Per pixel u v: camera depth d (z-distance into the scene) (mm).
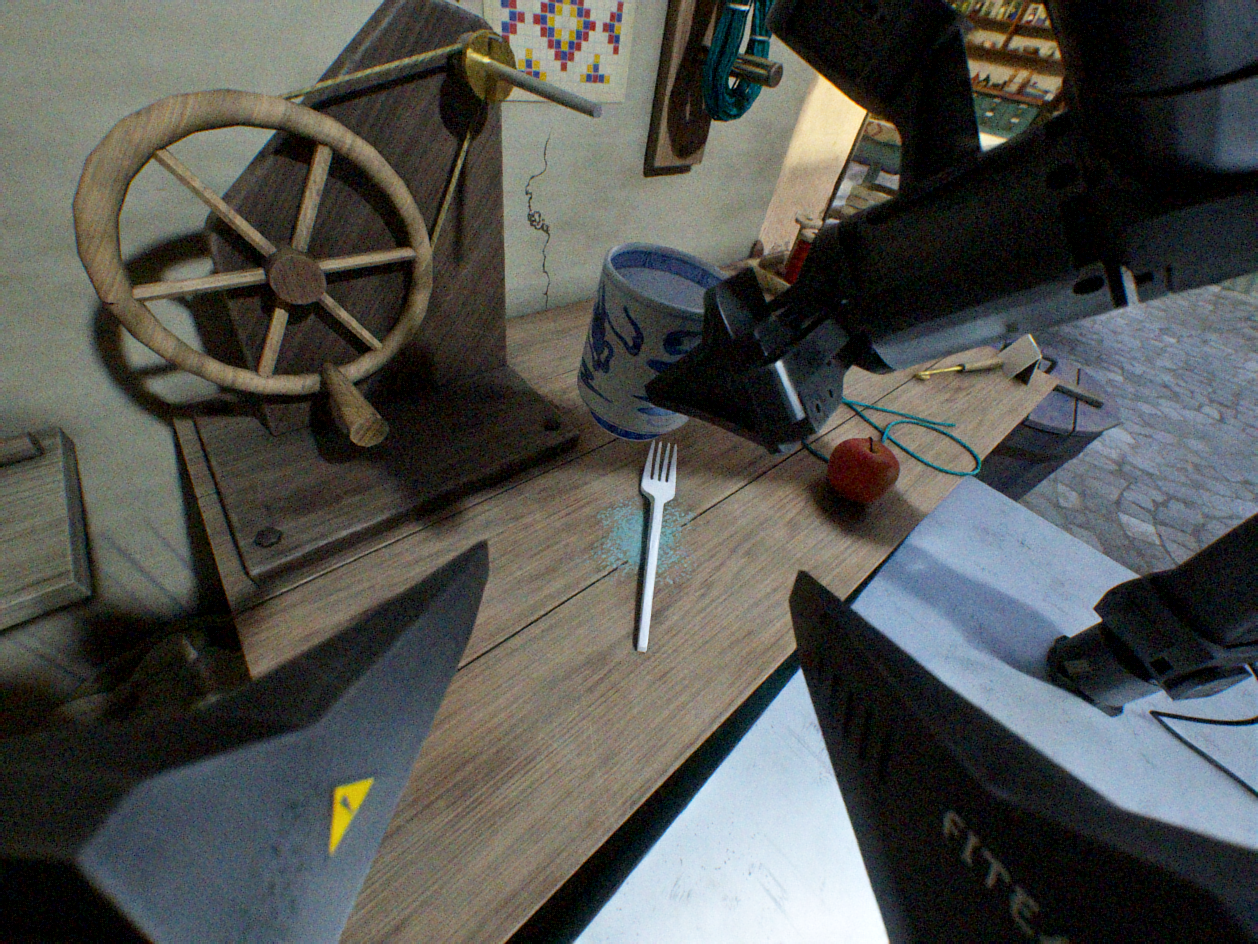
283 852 60
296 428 443
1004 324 139
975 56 6081
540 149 566
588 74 546
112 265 282
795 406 126
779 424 129
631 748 314
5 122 323
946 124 141
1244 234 100
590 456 502
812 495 504
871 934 305
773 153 828
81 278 392
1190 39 81
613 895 303
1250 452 2227
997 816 60
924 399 668
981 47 5896
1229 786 400
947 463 572
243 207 322
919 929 72
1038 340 2813
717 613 392
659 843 324
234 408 454
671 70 584
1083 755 403
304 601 355
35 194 350
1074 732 415
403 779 88
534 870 266
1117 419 1009
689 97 623
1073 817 54
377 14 314
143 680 549
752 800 349
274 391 385
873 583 500
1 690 560
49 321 396
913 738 74
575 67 532
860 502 489
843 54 133
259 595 354
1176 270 114
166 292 307
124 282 291
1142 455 2093
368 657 74
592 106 269
